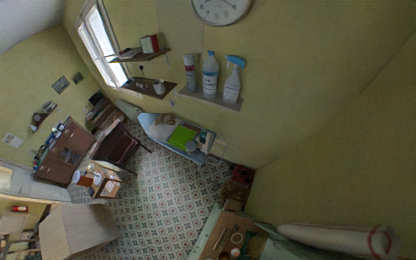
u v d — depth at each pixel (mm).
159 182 1455
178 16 341
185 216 1189
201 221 1157
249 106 648
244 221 562
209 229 700
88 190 694
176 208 1248
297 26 208
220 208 777
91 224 547
